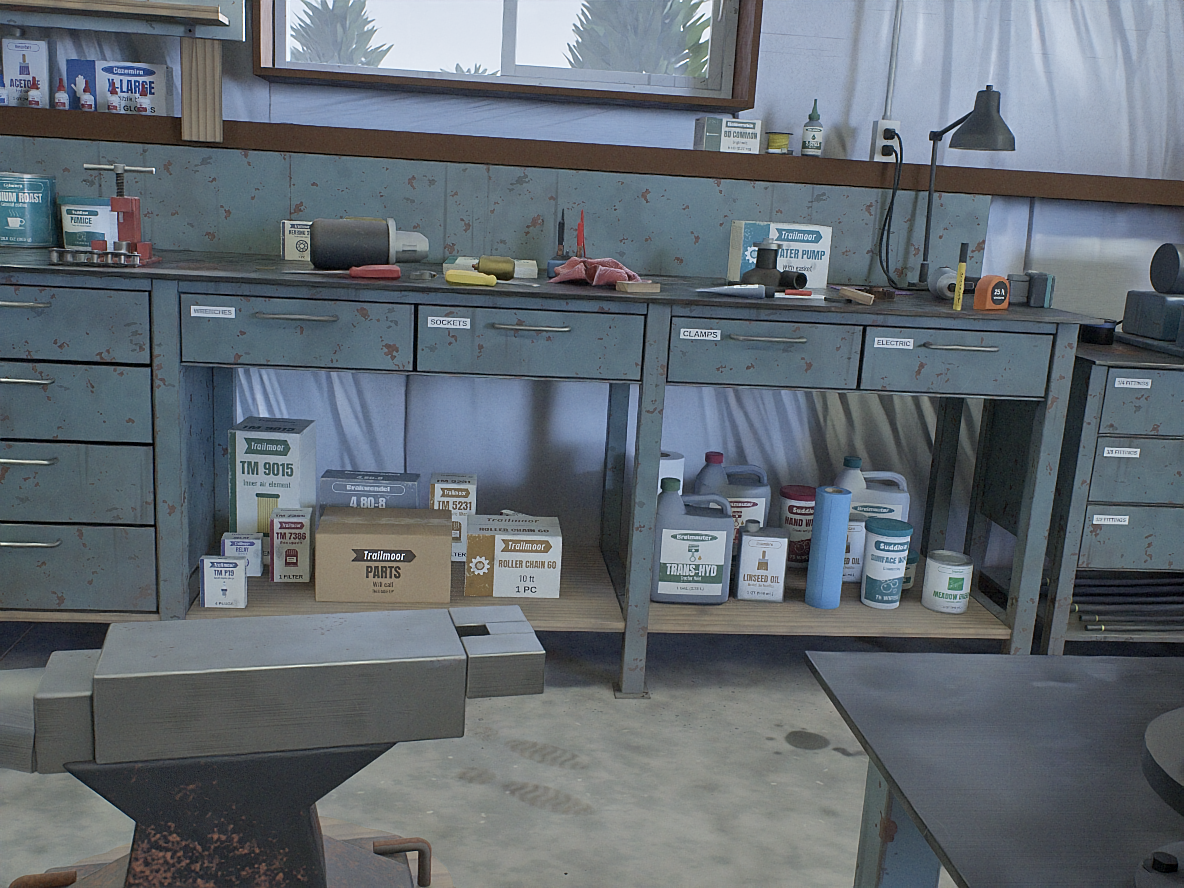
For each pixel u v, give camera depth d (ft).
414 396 10.523
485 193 9.513
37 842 6.292
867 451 11.072
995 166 10.680
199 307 7.633
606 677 8.843
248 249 9.430
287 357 7.764
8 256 7.940
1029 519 8.539
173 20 8.729
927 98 10.386
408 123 10.088
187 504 8.745
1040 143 10.628
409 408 10.542
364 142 9.356
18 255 8.063
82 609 8.085
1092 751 2.572
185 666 2.669
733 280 9.565
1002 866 2.100
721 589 8.861
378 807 6.840
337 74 9.226
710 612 8.748
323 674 2.738
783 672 9.133
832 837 6.808
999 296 8.332
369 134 9.346
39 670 2.730
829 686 2.838
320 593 8.470
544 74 9.966
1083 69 10.460
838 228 9.864
